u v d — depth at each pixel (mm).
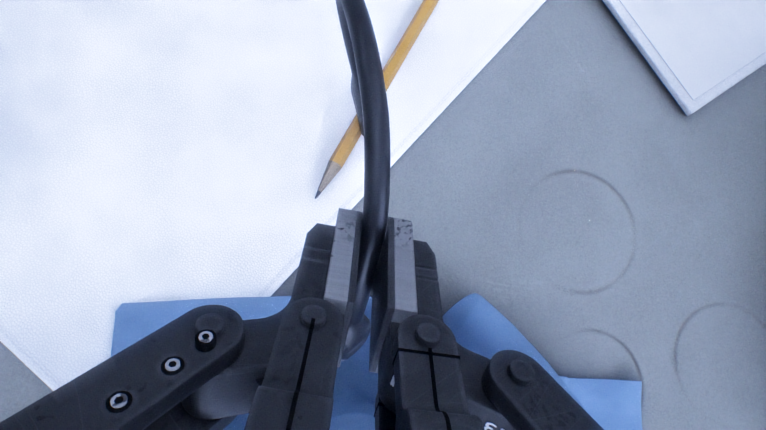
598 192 254
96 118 224
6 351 203
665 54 268
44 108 222
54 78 225
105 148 222
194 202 223
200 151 228
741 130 274
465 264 237
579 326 238
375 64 121
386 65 244
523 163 251
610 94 267
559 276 242
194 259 218
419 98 248
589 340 238
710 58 271
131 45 233
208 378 82
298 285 106
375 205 120
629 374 237
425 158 245
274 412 70
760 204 266
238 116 234
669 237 254
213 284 217
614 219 252
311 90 241
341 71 245
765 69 284
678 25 273
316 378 82
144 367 77
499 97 257
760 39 279
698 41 273
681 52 269
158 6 239
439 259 236
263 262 222
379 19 254
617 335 240
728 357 246
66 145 220
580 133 259
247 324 94
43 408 68
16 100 221
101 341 206
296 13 248
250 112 235
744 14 282
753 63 276
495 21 263
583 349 236
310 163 234
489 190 246
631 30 268
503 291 237
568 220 249
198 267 218
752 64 275
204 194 224
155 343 81
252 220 225
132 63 232
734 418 240
